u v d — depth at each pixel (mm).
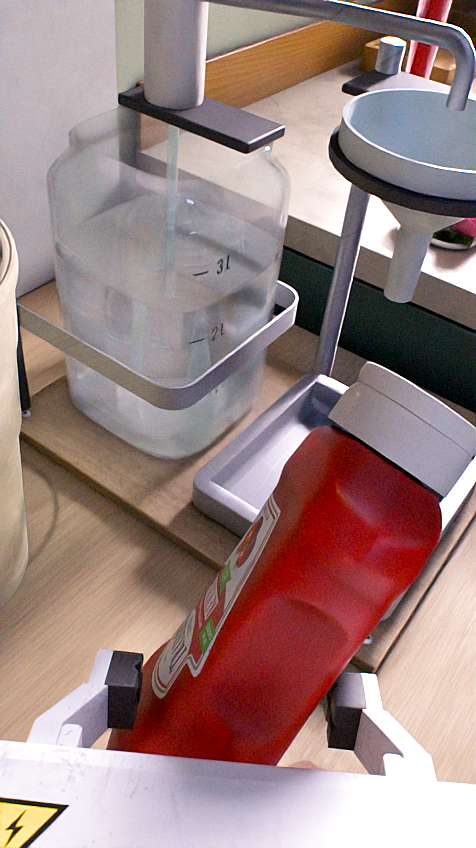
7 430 382
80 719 210
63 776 177
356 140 343
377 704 220
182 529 518
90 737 217
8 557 447
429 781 187
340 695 222
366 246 661
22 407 585
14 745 185
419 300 656
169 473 555
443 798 181
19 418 406
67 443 568
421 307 664
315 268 707
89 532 523
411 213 362
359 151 343
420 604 504
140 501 533
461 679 466
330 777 184
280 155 789
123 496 535
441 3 672
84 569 500
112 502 545
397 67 453
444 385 689
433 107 400
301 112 886
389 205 369
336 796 179
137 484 544
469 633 491
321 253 693
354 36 1020
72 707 208
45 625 467
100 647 459
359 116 385
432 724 442
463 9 1297
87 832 165
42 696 433
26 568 496
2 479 401
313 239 690
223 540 514
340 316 583
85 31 634
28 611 473
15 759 181
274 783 181
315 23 926
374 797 179
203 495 511
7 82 593
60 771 179
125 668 225
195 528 519
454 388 684
